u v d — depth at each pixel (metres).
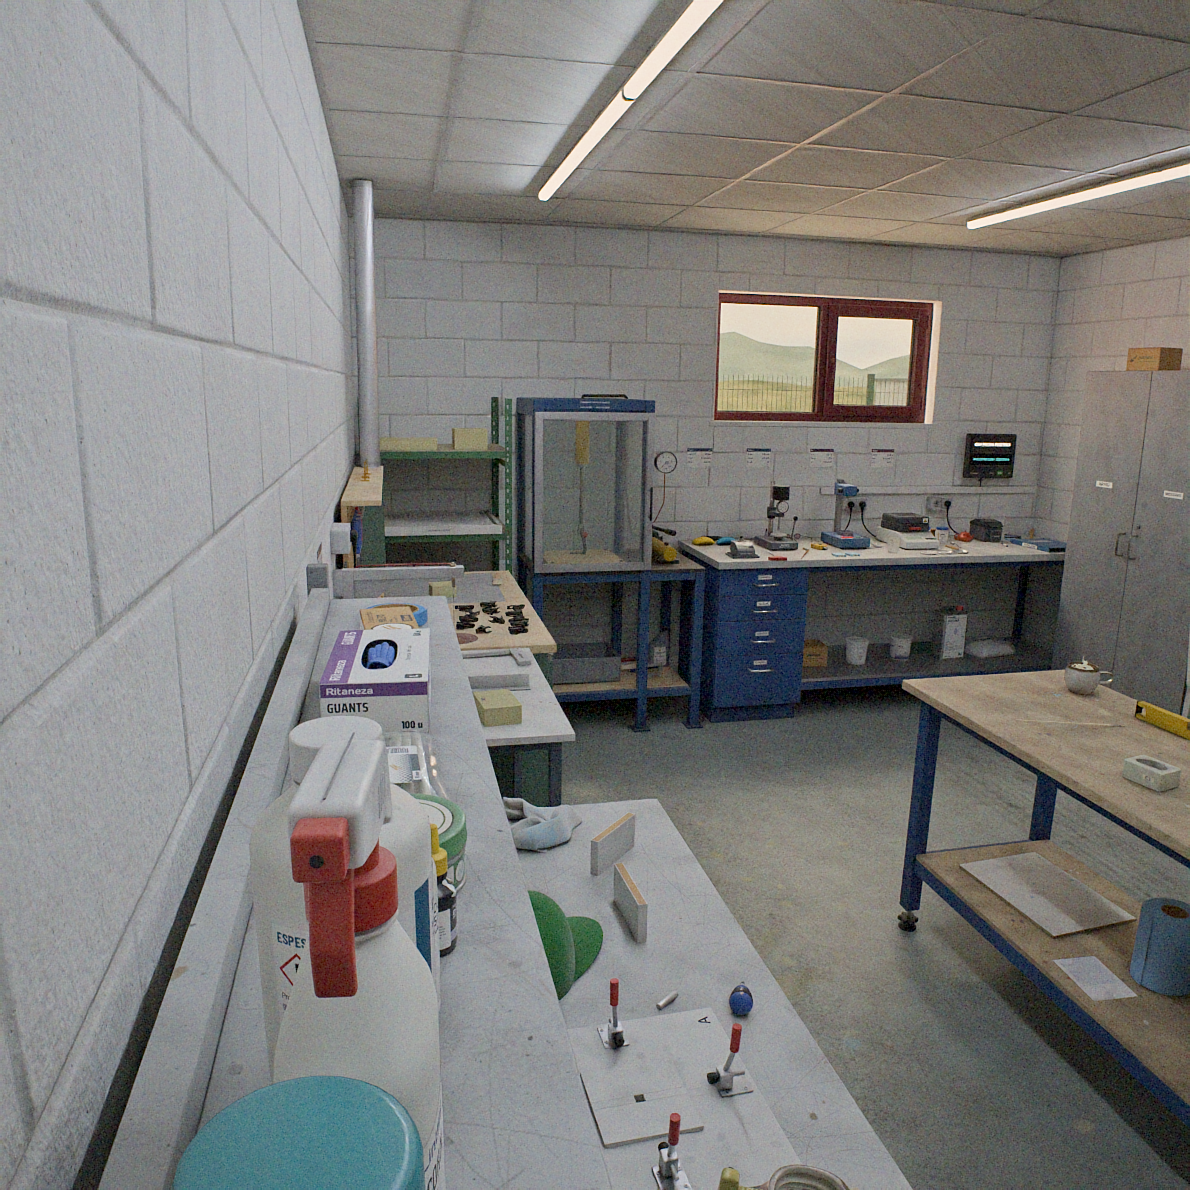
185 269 0.837
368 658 1.161
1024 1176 2.062
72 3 0.528
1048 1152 2.129
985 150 3.150
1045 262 5.494
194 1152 0.231
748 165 3.482
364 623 1.376
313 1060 0.313
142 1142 0.445
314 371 2.312
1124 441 4.486
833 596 5.674
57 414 0.503
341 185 3.898
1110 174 3.400
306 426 2.058
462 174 3.708
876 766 4.423
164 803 0.710
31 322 0.467
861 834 3.738
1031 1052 2.473
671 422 5.227
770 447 5.381
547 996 0.614
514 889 0.747
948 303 5.420
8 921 0.414
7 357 0.435
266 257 1.419
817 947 2.966
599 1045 1.200
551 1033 0.578
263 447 1.342
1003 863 2.915
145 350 0.694
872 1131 1.076
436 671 1.315
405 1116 0.246
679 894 1.600
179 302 0.811
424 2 2.008
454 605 3.685
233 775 1.020
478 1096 0.523
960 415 5.592
